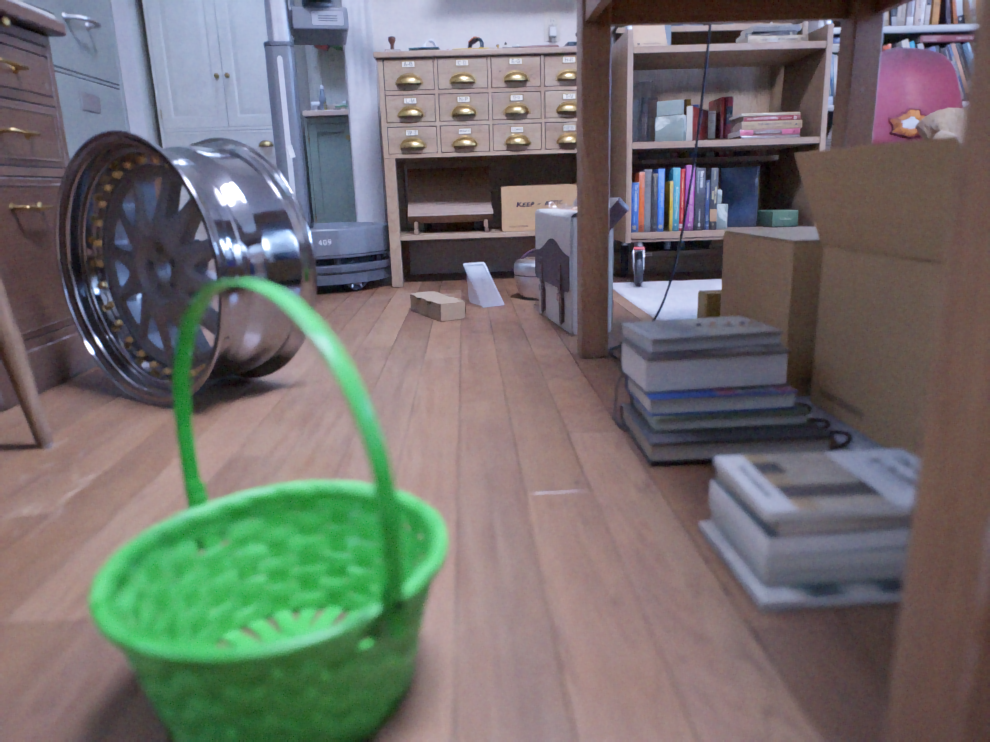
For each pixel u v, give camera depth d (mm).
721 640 579
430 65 2569
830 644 569
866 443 979
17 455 1057
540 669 551
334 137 4699
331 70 5120
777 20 1412
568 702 515
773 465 717
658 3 1394
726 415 970
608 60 1386
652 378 991
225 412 1235
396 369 1494
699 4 1398
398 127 2641
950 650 363
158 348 1367
